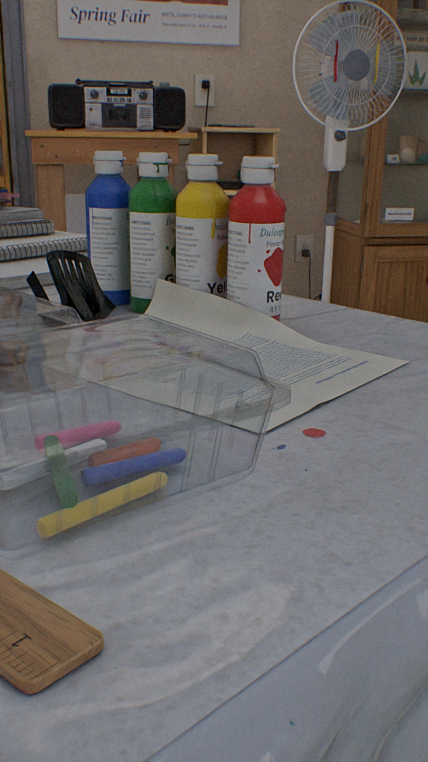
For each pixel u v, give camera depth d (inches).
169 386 22.64
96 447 17.19
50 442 16.35
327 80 102.72
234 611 12.12
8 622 11.37
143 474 16.86
